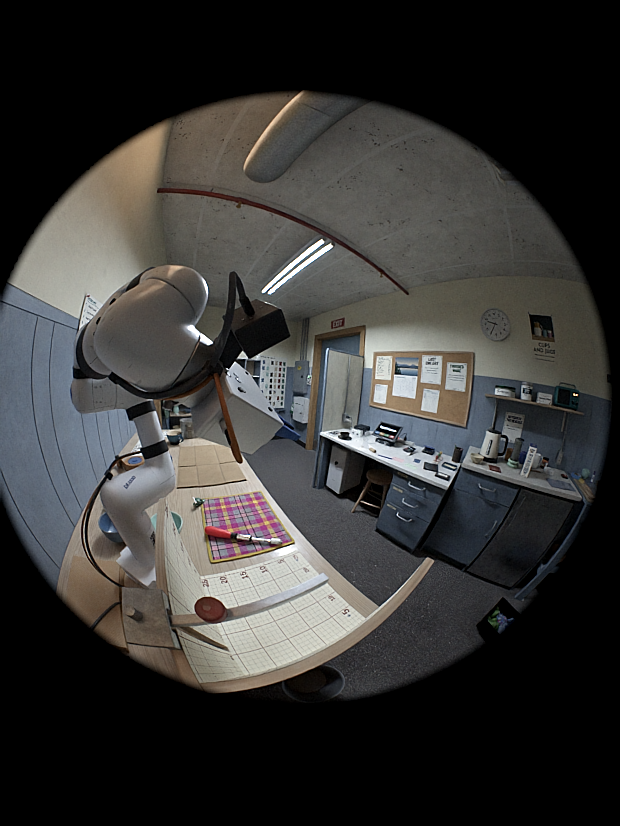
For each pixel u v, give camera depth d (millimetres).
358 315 2226
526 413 661
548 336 404
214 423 146
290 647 97
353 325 2315
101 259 268
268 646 96
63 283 133
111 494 158
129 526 164
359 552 1054
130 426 895
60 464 192
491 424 950
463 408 1180
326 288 1952
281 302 2517
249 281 1843
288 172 433
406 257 1056
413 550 934
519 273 465
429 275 1191
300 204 700
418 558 863
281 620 162
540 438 516
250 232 984
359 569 882
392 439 1539
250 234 1009
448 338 1278
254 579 264
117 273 434
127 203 195
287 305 2632
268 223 892
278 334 159
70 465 242
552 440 401
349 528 1351
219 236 985
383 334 1924
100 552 152
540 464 471
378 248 1048
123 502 168
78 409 152
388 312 1831
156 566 91
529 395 588
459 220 434
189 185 400
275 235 1036
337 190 549
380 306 1916
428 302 1394
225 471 753
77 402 147
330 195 598
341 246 1121
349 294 2030
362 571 859
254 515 504
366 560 961
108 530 224
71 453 262
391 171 310
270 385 3411
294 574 290
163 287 101
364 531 1296
